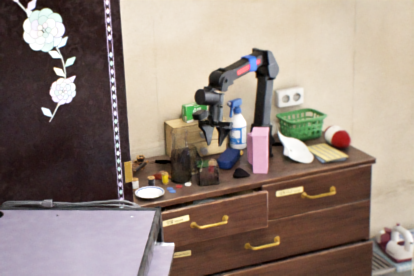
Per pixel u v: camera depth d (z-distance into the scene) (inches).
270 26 144.51
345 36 149.48
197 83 143.71
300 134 149.03
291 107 150.65
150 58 139.76
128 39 137.61
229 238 132.38
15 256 93.04
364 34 150.51
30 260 91.88
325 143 144.29
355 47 150.78
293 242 136.27
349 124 155.42
